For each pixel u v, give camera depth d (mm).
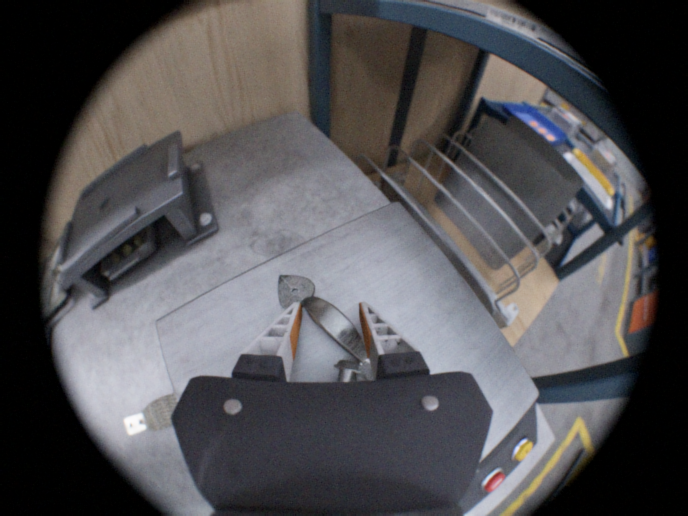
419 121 688
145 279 242
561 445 753
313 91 406
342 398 66
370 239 194
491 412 56
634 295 1303
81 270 158
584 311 1204
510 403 133
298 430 53
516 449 133
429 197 742
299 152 364
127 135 258
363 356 141
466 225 657
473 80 557
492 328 162
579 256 526
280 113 442
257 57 302
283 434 51
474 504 120
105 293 216
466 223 655
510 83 681
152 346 204
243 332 152
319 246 188
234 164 347
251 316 158
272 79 361
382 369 86
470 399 62
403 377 76
